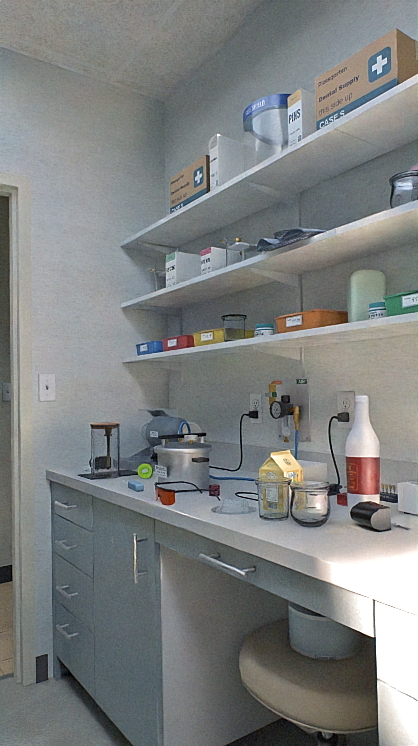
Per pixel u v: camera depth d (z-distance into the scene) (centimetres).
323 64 175.5
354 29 164.9
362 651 130.3
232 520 125.5
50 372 225.5
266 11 199.1
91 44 219.0
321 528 116.4
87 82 239.8
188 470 163.2
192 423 201.4
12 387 221.6
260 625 170.1
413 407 147.9
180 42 218.8
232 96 216.3
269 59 197.7
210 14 203.0
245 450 206.3
